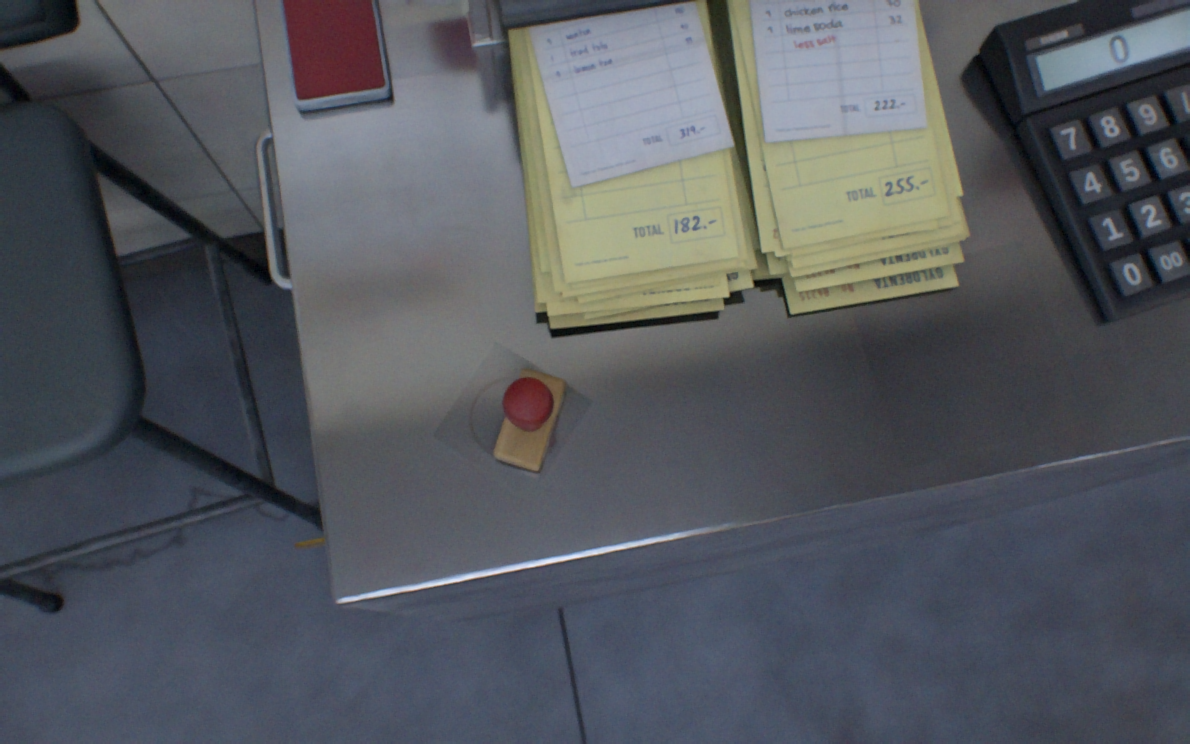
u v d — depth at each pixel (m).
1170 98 0.698
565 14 0.634
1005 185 0.707
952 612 1.619
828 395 0.668
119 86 1.191
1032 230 0.699
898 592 1.624
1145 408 0.671
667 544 0.659
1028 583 1.633
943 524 1.297
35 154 1.023
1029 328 0.682
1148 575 1.642
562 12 0.631
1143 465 0.854
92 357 0.976
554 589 0.957
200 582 1.598
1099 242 0.677
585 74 0.646
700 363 0.670
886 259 0.675
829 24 0.658
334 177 0.694
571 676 1.580
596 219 0.650
